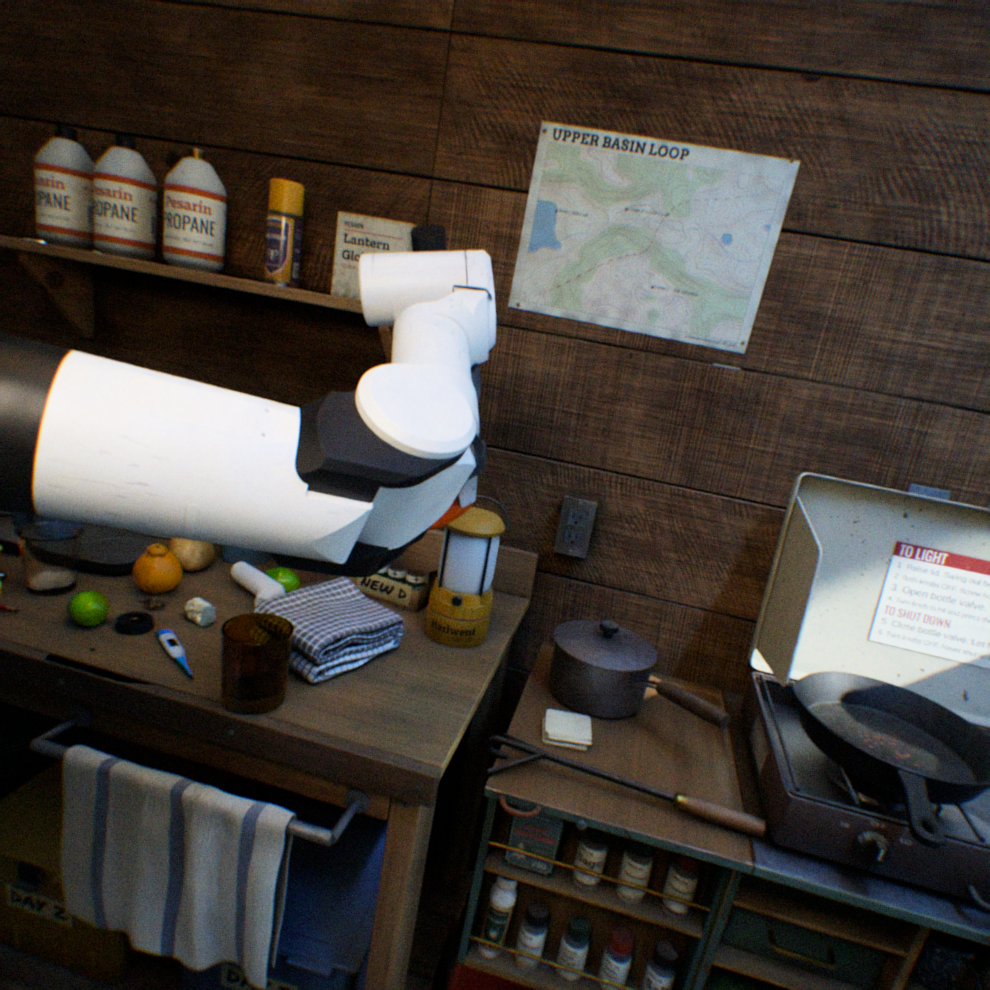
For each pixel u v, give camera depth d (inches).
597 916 39.73
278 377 52.04
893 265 41.43
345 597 40.27
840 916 35.29
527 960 39.51
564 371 47.34
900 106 39.32
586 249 44.88
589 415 47.76
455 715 34.69
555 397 47.94
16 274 54.67
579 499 47.51
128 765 31.49
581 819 32.63
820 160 40.85
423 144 45.44
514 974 39.46
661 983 37.93
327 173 47.30
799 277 42.70
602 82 42.24
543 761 36.16
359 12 44.20
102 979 44.29
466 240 46.44
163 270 44.60
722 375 45.20
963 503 44.02
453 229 46.43
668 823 33.10
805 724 36.07
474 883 38.34
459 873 55.64
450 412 16.47
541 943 39.37
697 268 43.74
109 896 33.43
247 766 33.52
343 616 37.37
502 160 44.64
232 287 43.88
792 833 31.78
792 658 35.42
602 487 48.83
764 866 31.40
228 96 47.38
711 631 49.87
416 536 19.21
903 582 42.63
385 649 38.60
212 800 30.42
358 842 47.78
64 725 33.79
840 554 43.22
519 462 49.68
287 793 51.30
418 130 45.28
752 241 42.67
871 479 44.86
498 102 43.80
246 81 46.86
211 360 52.89
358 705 34.05
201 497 13.77
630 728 40.73
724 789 36.51
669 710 43.56
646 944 39.50
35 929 44.31
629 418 47.22
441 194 46.01
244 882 31.18
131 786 31.18
